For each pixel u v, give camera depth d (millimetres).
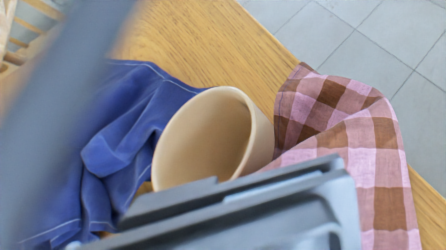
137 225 97
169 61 394
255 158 196
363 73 1105
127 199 264
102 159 293
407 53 1114
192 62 382
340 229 88
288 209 97
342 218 105
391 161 224
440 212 219
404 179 222
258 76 341
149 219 98
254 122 200
